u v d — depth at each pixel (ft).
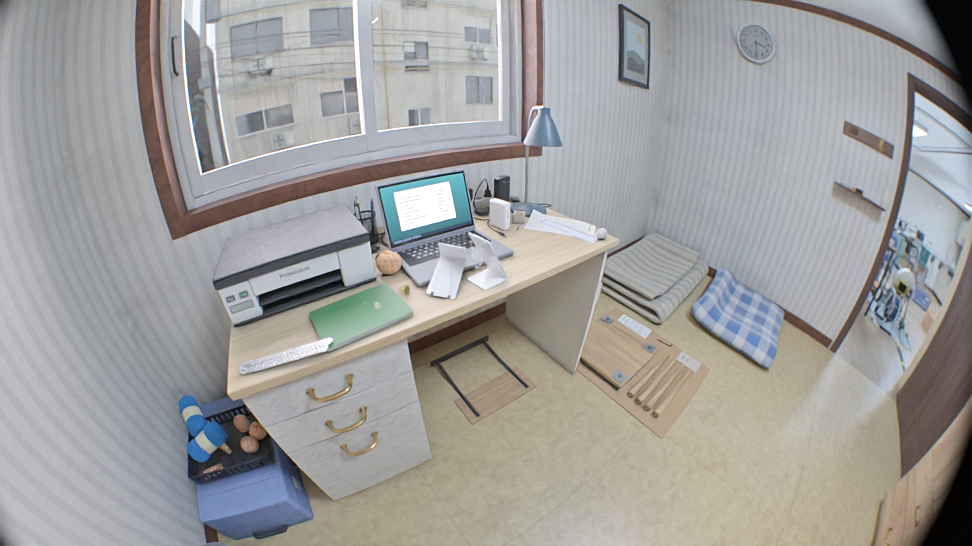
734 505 2.087
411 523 2.669
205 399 3.245
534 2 3.372
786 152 3.924
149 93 1.622
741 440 2.848
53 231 1.040
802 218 3.989
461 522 2.687
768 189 4.633
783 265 4.684
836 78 2.027
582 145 5.167
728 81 4.540
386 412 2.473
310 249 2.164
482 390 4.333
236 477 2.285
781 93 3.478
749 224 5.334
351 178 3.320
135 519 0.992
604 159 5.696
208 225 2.593
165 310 2.568
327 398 1.885
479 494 2.988
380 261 2.616
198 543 1.615
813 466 1.863
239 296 1.984
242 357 1.799
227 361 3.290
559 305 4.350
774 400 3.189
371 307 2.251
